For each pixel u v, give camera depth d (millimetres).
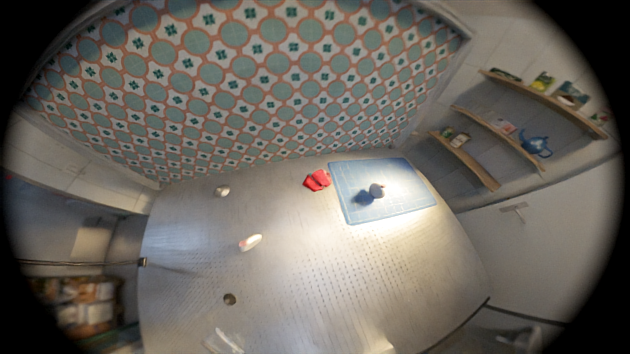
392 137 718
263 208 521
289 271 367
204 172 598
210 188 578
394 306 266
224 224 465
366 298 298
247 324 226
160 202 504
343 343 189
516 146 254
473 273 283
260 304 281
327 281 345
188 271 320
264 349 166
